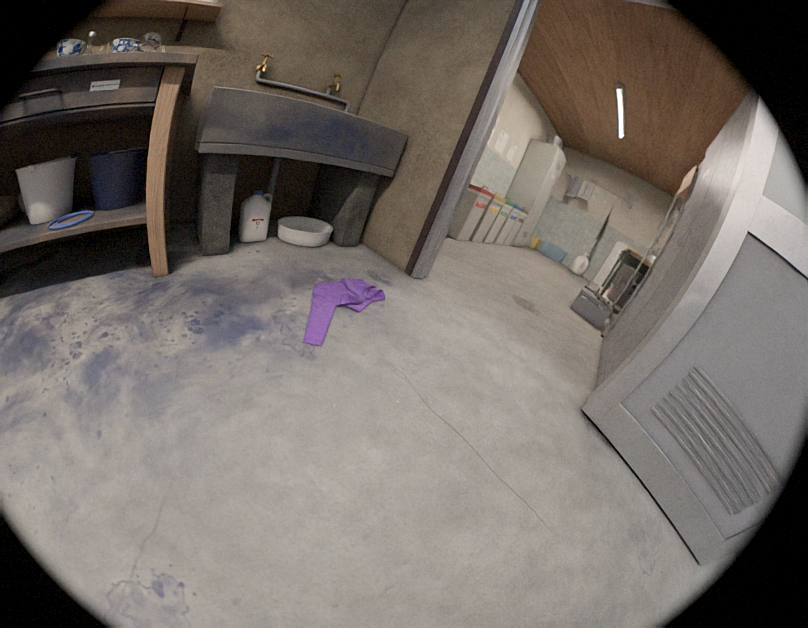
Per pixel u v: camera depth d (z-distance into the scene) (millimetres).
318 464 419
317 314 806
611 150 2445
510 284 1744
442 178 1028
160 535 186
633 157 2163
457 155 938
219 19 417
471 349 896
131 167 510
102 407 304
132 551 133
